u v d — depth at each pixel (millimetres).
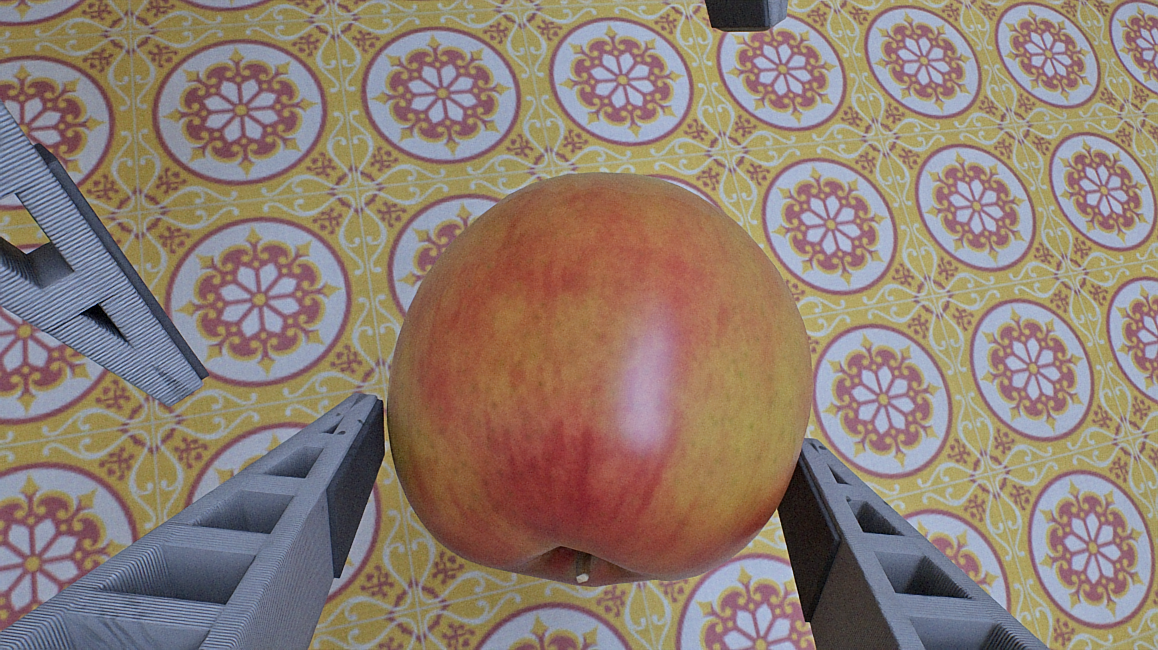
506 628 210
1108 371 274
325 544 100
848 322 258
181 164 228
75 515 197
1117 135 308
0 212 214
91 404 205
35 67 228
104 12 237
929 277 269
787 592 228
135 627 74
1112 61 320
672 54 274
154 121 230
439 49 257
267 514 97
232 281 222
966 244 277
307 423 215
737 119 272
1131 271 289
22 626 70
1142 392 274
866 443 247
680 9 281
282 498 96
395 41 254
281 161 235
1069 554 250
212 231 225
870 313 260
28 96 225
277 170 234
